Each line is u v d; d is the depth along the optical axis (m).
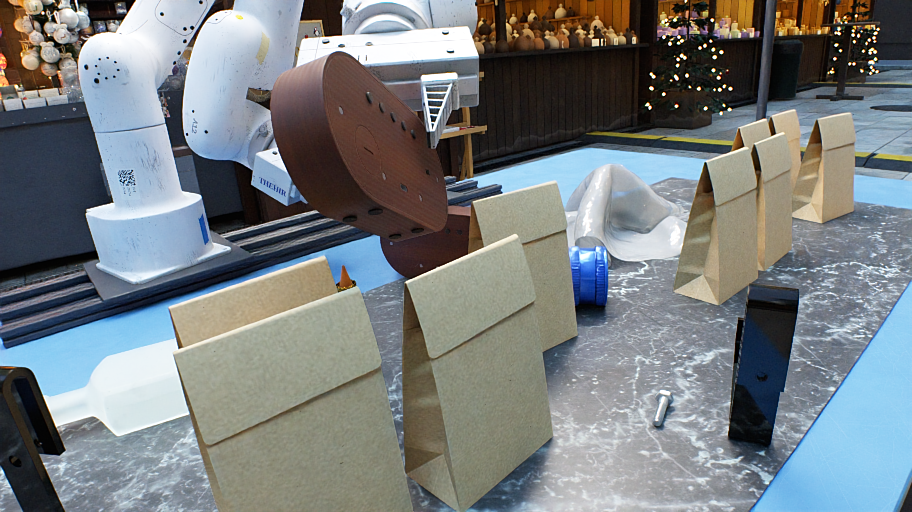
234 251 0.717
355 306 0.272
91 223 0.660
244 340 0.239
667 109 6.098
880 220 0.721
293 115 0.255
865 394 0.381
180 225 0.654
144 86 0.614
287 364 0.249
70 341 0.556
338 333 0.265
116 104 0.599
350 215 0.292
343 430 0.269
